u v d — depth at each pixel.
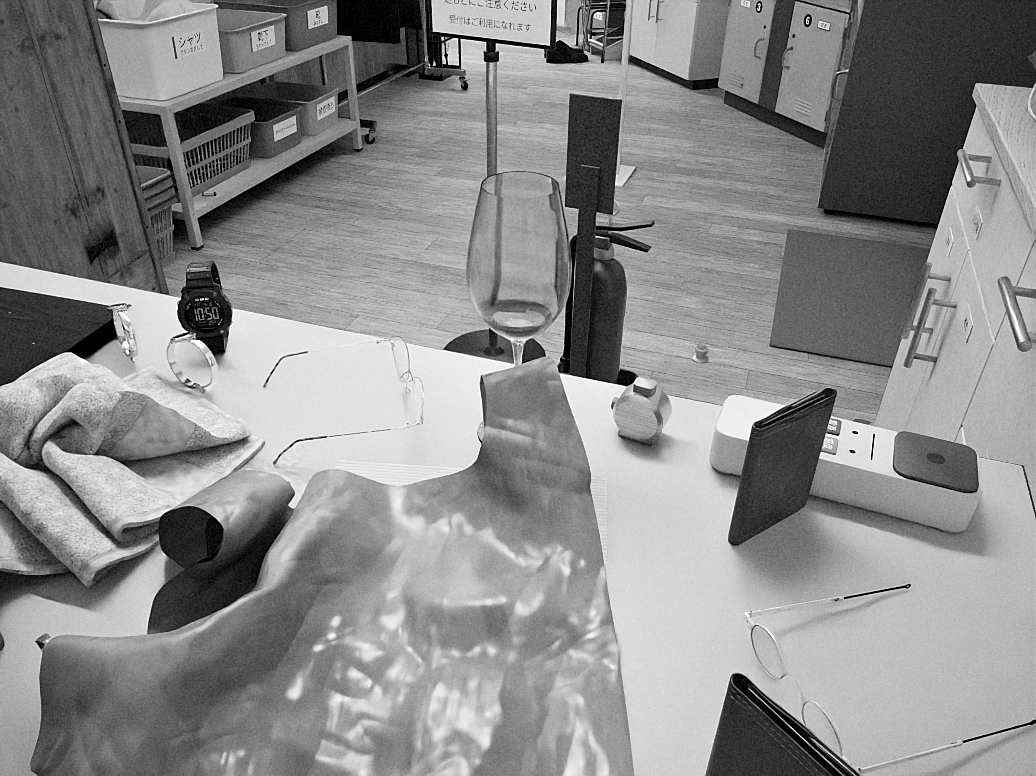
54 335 0.788
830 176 3.208
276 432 0.710
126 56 2.641
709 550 0.599
